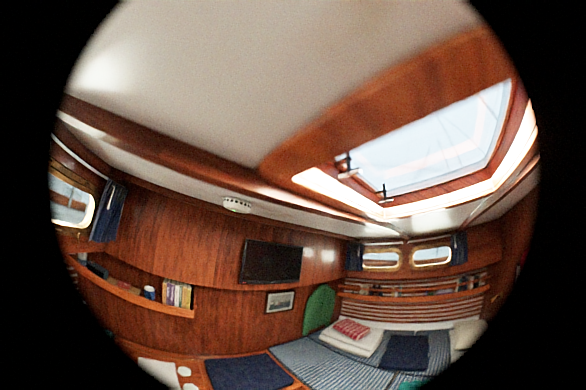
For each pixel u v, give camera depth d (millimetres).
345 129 108
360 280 1505
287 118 121
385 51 54
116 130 87
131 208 402
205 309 624
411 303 897
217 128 137
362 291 1319
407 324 746
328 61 69
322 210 295
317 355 606
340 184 296
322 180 260
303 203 267
